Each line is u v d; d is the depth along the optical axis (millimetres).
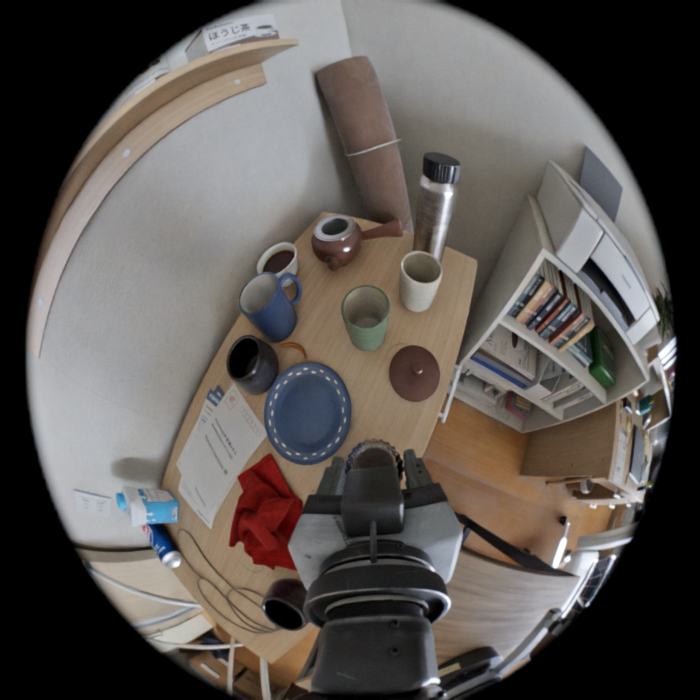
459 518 731
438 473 952
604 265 136
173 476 289
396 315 357
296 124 297
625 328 135
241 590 195
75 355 86
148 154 95
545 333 418
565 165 169
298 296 368
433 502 100
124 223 121
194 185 205
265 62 121
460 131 333
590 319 261
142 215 146
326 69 187
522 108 140
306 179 426
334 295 390
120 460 185
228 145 212
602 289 164
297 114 279
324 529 91
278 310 310
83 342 101
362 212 759
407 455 184
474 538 758
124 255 144
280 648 129
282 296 311
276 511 230
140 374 231
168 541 206
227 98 136
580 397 426
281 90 203
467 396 1064
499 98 164
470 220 574
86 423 108
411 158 503
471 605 128
